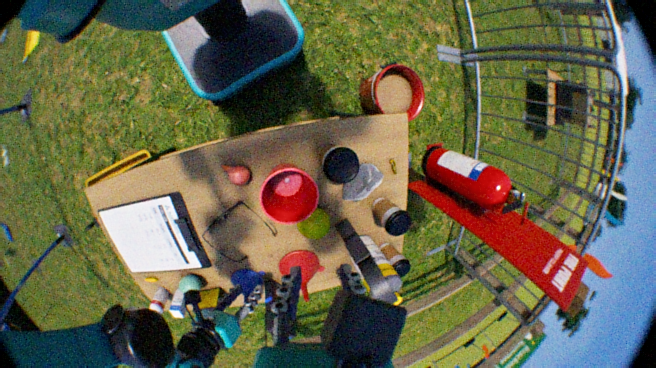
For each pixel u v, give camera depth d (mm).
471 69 1054
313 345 107
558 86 923
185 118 830
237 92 722
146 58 645
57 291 830
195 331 245
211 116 862
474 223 549
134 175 350
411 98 877
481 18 890
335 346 52
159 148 842
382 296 297
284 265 510
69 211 732
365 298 60
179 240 431
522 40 1026
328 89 944
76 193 725
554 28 1015
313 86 923
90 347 70
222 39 553
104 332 98
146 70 671
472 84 1100
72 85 489
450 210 643
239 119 903
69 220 748
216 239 459
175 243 432
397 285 395
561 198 1833
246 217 456
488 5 853
